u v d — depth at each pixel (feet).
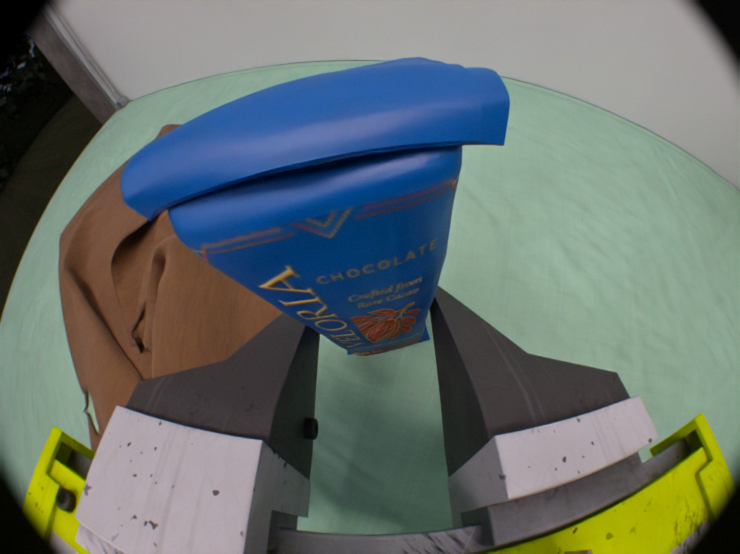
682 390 0.280
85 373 0.411
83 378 0.412
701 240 0.382
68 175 0.895
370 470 0.330
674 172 0.470
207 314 0.383
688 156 0.491
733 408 0.213
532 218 0.457
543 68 0.571
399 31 0.624
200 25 0.654
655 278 0.375
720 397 0.240
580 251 0.420
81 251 0.561
